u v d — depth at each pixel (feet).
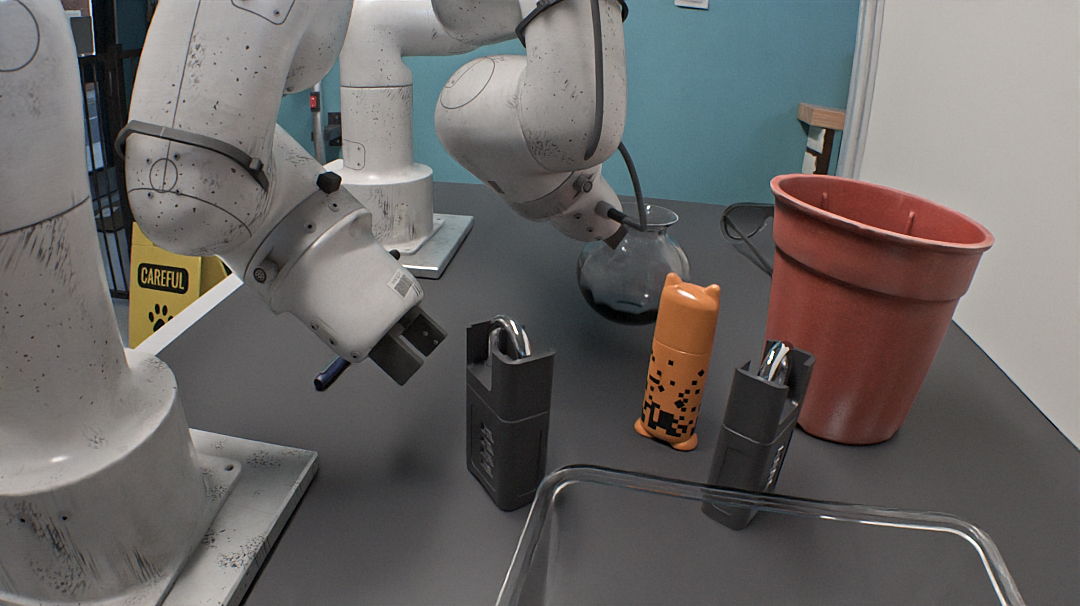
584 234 1.491
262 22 0.780
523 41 1.133
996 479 1.149
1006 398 1.468
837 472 1.202
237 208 0.847
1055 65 1.370
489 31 1.219
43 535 0.657
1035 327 1.465
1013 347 1.568
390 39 1.920
